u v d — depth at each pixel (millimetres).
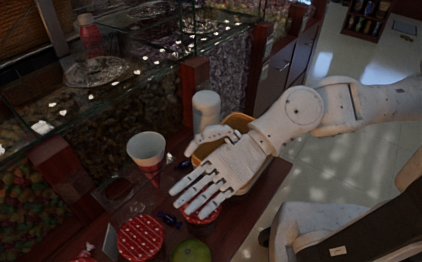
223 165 390
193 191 383
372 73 2446
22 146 363
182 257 399
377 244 522
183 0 1229
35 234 460
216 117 570
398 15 4427
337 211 863
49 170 372
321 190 1369
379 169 1473
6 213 390
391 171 1457
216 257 456
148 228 401
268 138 364
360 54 2814
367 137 1698
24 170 384
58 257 450
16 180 379
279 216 869
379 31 3249
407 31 3629
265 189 572
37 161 356
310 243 707
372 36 3114
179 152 665
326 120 375
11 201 386
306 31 1213
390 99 394
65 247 466
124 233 394
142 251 372
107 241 412
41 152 371
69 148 387
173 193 364
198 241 431
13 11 589
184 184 380
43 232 481
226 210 532
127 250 372
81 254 438
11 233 406
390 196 1319
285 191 1371
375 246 526
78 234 488
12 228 407
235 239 482
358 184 1392
